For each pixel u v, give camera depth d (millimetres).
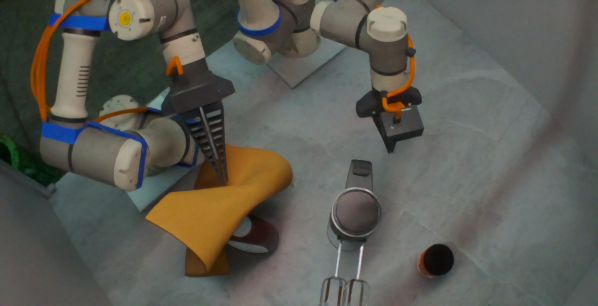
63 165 583
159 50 2026
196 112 681
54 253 778
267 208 958
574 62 854
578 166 987
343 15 673
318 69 1073
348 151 1002
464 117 1032
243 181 768
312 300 891
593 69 814
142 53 2023
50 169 1540
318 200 964
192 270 670
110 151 566
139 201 952
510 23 952
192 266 678
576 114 950
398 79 704
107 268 909
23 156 1376
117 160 562
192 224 598
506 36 994
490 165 990
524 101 1049
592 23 738
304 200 964
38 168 1451
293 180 980
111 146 570
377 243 931
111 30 557
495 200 960
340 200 773
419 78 1068
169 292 894
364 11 690
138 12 509
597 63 793
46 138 575
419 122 718
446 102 1046
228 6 2111
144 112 810
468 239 931
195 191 645
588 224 934
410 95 766
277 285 902
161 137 710
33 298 563
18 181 827
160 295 891
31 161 1419
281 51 1063
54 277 697
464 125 1025
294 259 920
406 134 722
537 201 958
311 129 1021
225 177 729
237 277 907
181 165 820
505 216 947
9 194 743
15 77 2002
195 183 968
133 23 516
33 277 614
